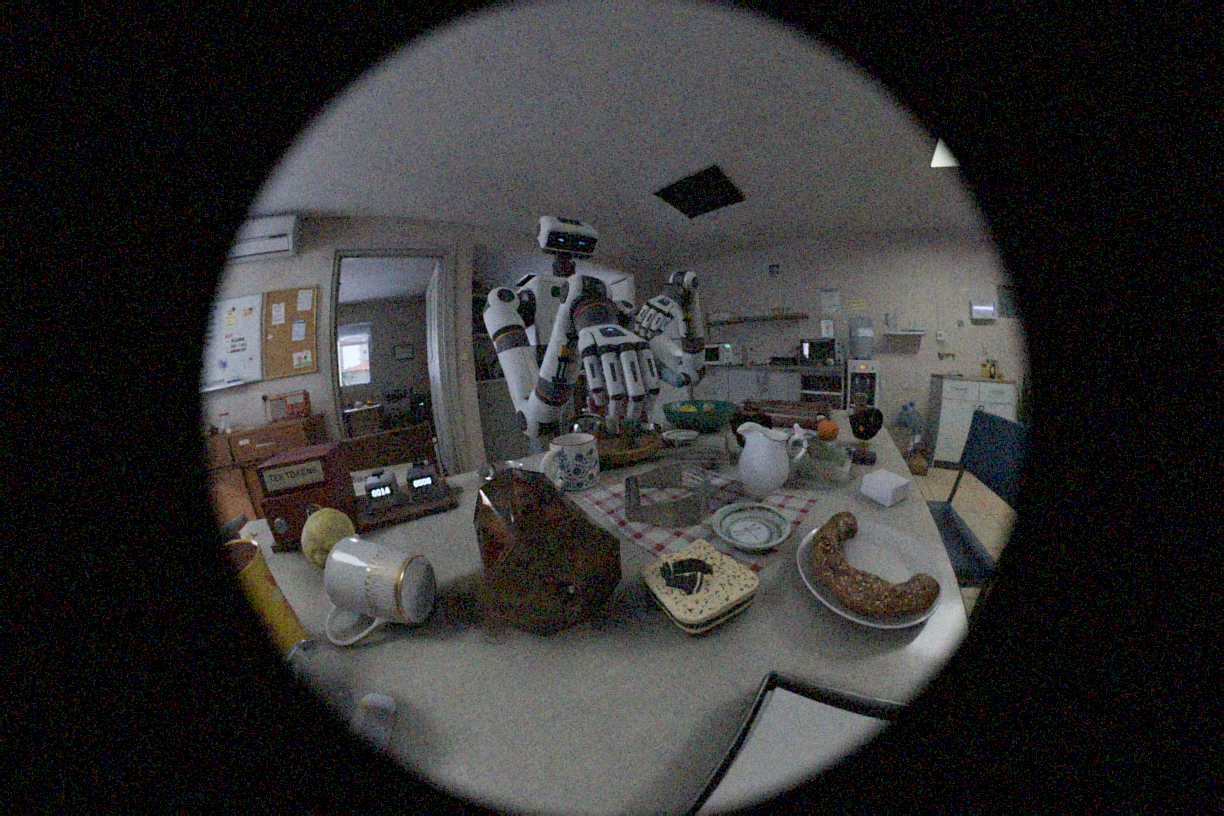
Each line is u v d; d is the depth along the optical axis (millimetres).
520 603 147
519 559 148
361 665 90
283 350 935
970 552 239
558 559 160
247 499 580
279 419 862
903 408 1505
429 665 116
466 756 58
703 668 128
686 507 312
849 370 1924
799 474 393
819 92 526
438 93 554
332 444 295
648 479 424
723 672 121
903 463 349
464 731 74
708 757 64
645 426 850
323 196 788
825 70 389
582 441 518
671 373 275
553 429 600
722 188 1588
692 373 846
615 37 453
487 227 1958
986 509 623
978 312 945
